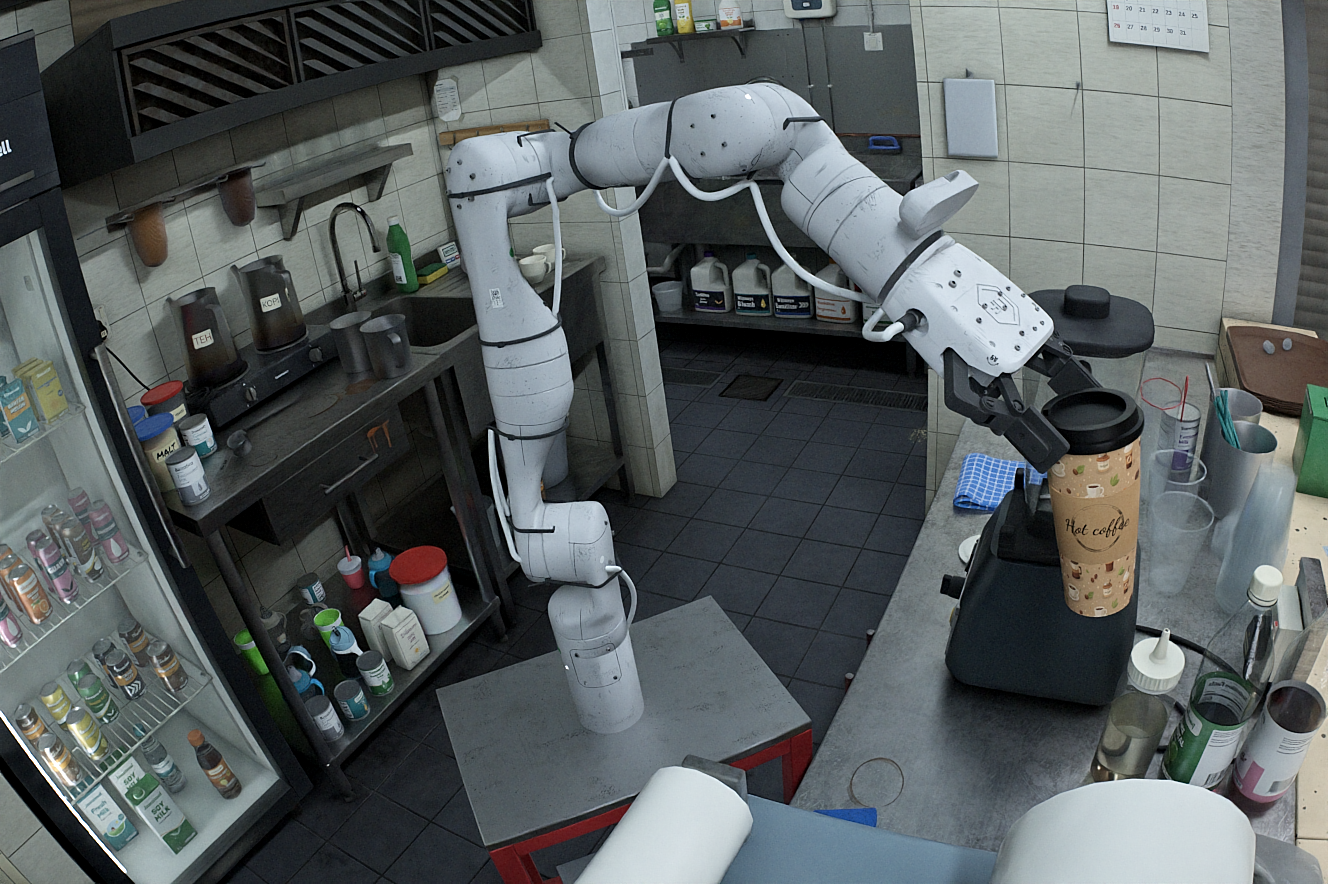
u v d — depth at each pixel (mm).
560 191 845
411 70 1936
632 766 1019
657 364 2884
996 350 528
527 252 2791
